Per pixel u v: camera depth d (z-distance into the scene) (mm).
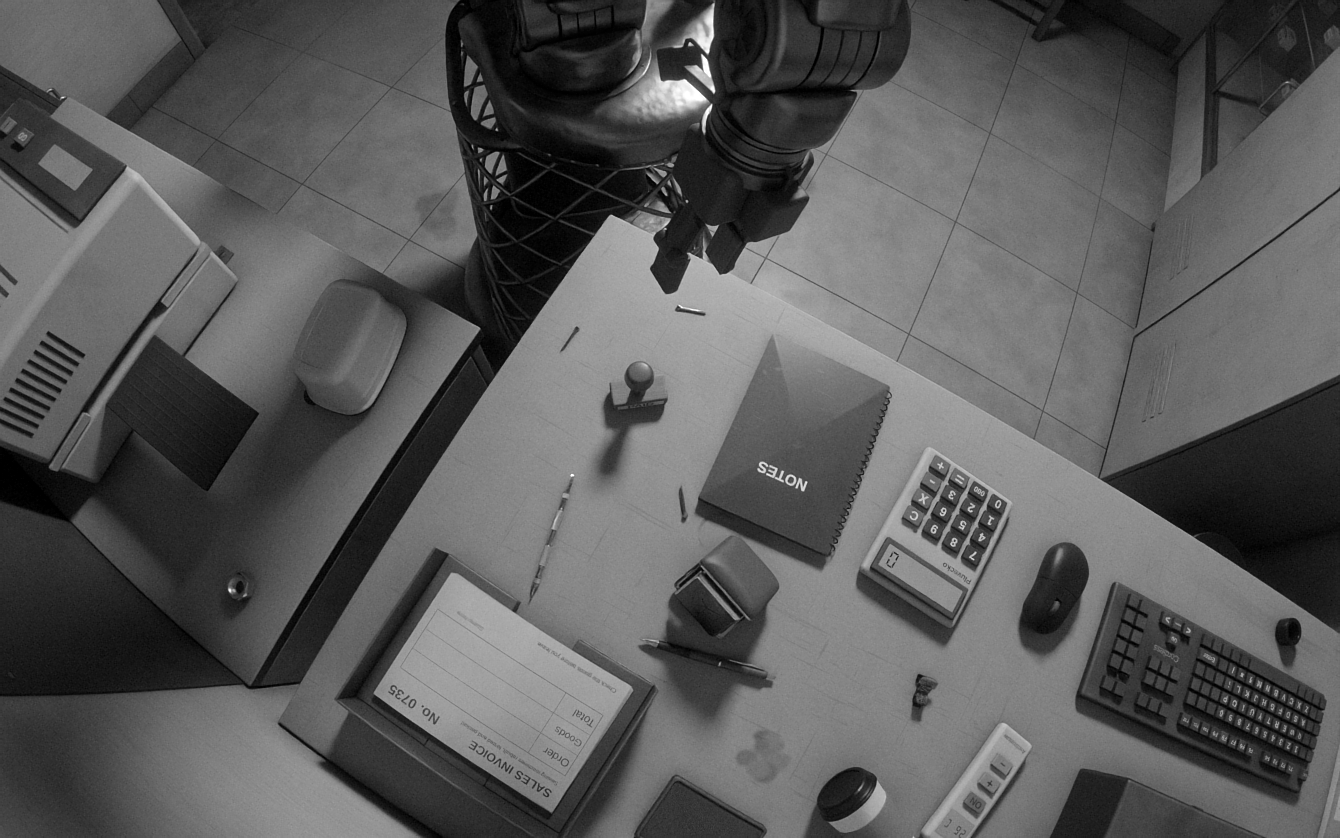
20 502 623
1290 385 915
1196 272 1395
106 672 462
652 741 642
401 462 783
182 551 699
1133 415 1436
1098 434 1579
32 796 267
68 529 674
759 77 308
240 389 768
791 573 704
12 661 364
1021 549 722
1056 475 753
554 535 700
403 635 644
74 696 396
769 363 767
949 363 1618
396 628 640
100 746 367
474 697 625
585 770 612
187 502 719
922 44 1994
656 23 851
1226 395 1098
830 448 739
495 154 1752
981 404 1587
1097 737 653
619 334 782
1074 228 1787
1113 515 740
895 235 1731
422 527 700
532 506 714
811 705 660
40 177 569
